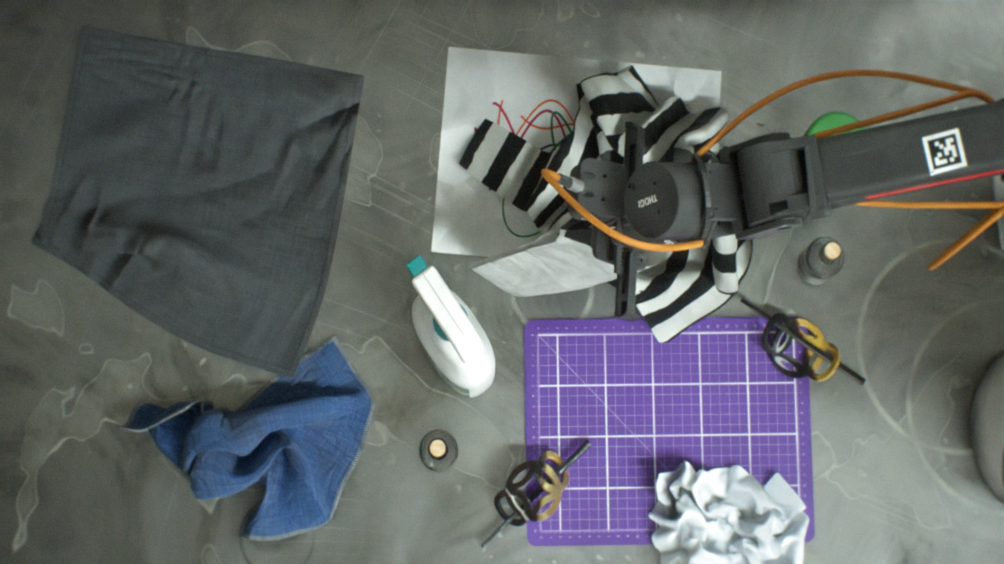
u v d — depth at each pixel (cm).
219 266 183.6
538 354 184.0
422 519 181.7
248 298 184.6
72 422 182.8
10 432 182.6
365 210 186.4
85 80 188.1
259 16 189.5
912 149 145.3
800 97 188.8
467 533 181.5
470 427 183.2
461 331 157.6
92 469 182.1
